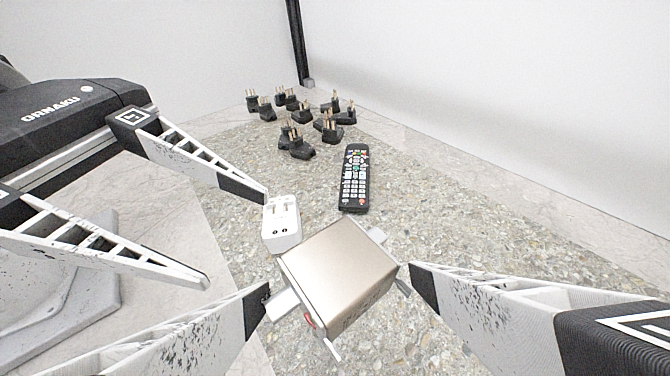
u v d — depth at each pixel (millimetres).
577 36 277
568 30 280
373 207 371
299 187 420
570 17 275
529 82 333
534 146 364
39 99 129
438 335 237
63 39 460
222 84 672
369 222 350
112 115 144
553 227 321
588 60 279
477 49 365
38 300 268
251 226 361
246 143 548
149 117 151
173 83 602
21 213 105
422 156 463
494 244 308
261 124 616
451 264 292
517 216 338
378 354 229
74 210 420
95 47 490
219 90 675
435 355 225
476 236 319
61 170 132
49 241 96
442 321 246
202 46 599
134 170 501
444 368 217
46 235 105
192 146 153
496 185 389
